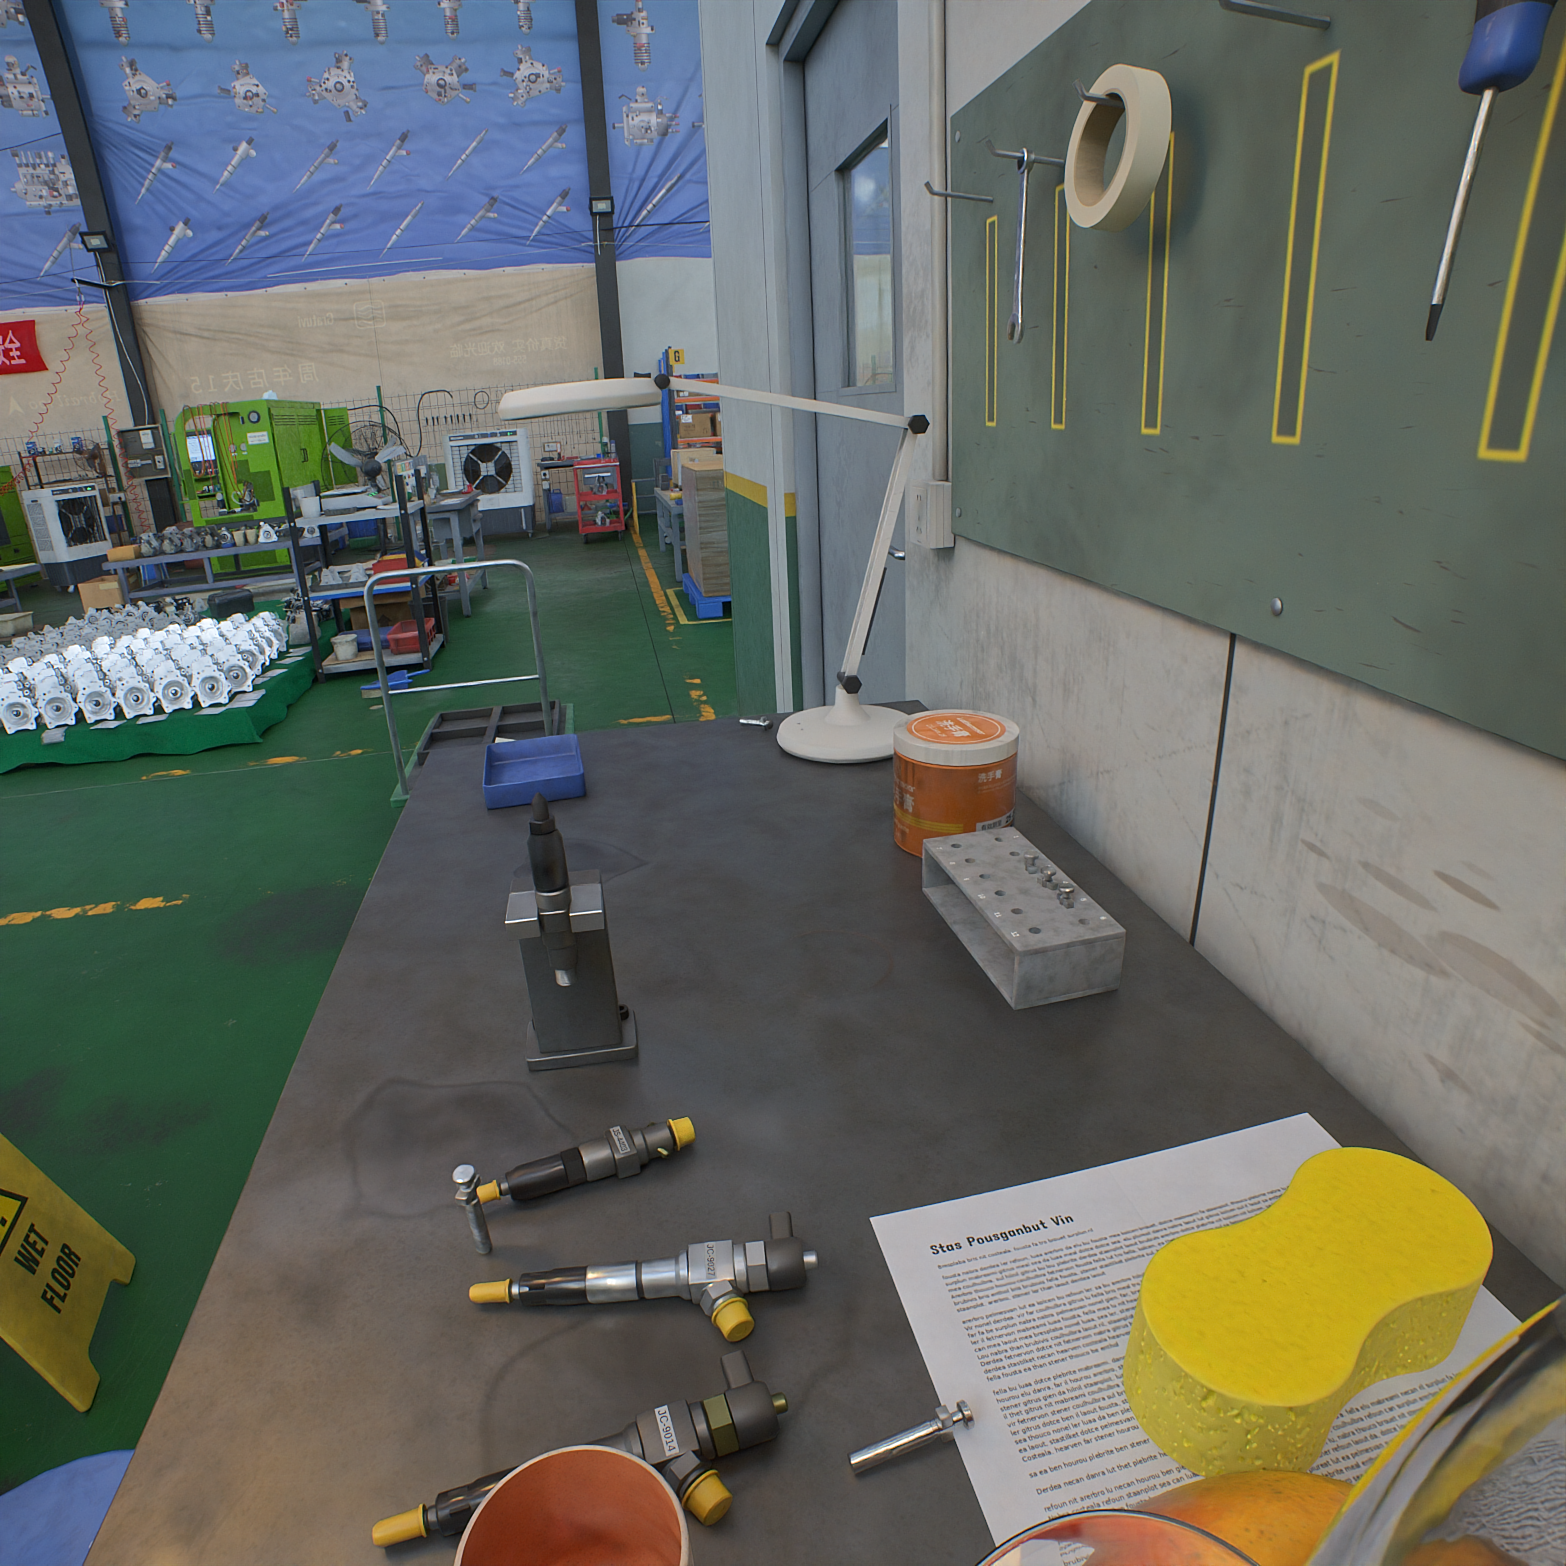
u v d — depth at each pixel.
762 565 2.826
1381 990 0.581
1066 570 0.922
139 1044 2.073
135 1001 2.242
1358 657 0.551
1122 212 0.648
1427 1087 0.546
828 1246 0.507
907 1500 0.374
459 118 10.490
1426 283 0.459
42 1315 1.235
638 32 10.521
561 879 0.587
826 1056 0.664
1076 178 0.690
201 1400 0.420
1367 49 0.472
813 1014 0.711
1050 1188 0.536
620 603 6.776
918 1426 0.393
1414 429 0.483
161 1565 0.353
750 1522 0.368
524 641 5.797
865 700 2.134
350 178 10.499
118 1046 2.066
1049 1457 0.386
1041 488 0.951
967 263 1.047
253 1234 0.518
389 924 0.862
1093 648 0.924
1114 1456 0.384
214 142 10.091
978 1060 0.651
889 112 1.481
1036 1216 0.517
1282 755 0.661
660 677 4.840
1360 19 0.473
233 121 10.051
